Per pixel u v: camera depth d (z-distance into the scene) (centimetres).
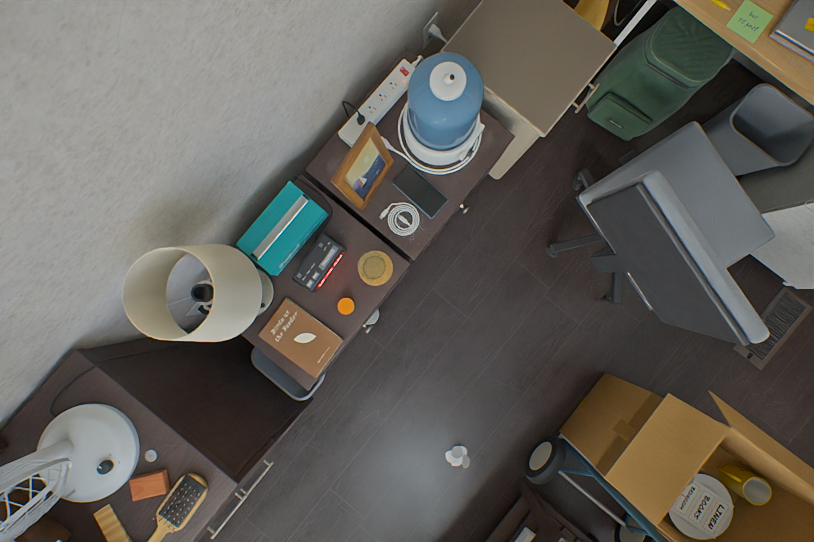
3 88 47.7
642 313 171.5
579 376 170.5
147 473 87.5
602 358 170.8
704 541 133.8
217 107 77.7
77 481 84.3
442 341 170.8
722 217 127.3
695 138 128.8
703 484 132.0
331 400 169.8
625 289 171.8
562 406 170.0
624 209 91.8
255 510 168.1
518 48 113.9
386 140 113.5
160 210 84.2
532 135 118.6
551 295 171.6
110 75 56.4
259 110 89.3
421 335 170.8
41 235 64.8
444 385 170.2
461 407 169.9
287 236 107.9
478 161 114.8
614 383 158.8
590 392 168.9
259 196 116.7
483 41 114.0
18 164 54.6
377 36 111.1
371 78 125.8
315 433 169.3
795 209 132.8
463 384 170.2
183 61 64.5
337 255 107.8
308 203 108.2
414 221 114.2
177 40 61.2
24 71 48.2
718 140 153.7
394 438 169.3
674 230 81.5
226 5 64.3
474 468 169.0
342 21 92.8
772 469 111.9
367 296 113.4
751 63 172.4
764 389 170.6
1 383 81.0
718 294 80.8
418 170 114.7
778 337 172.1
